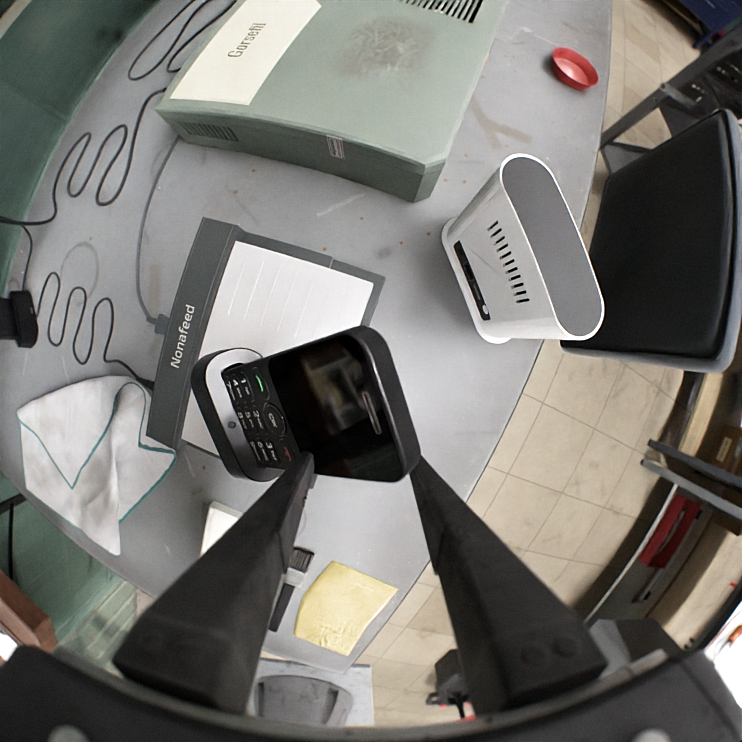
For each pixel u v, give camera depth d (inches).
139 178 10.63
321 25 7.17
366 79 7.49
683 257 9.88
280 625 12.79
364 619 12.57
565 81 9.62
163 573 12.61
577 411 43.39
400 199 10.75
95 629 45.44
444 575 2.83
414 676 49.94
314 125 7.71
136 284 10.66
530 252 5.98
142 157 10.52
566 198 10.58
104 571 30.13
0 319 9.19
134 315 11.27
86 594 25.76
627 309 13.75
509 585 2.07
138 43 9.57
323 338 4.32
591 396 43.13
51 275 11.08
